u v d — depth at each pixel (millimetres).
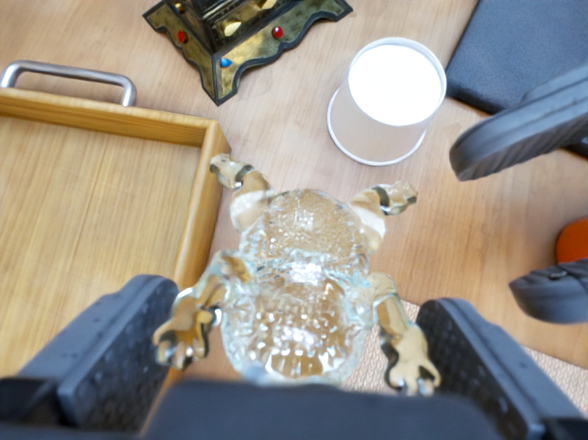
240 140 290
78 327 70
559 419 56
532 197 280
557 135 88
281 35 289
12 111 269
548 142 94
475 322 83
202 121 234
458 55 285
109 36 310
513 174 284
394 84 240
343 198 280
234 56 284
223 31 258
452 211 278
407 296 264
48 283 257
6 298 255
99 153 278
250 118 294
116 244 263
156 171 275
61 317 252
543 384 65
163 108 296
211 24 249
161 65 304
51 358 62
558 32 288
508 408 62
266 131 292
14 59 305
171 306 102
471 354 76
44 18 314
